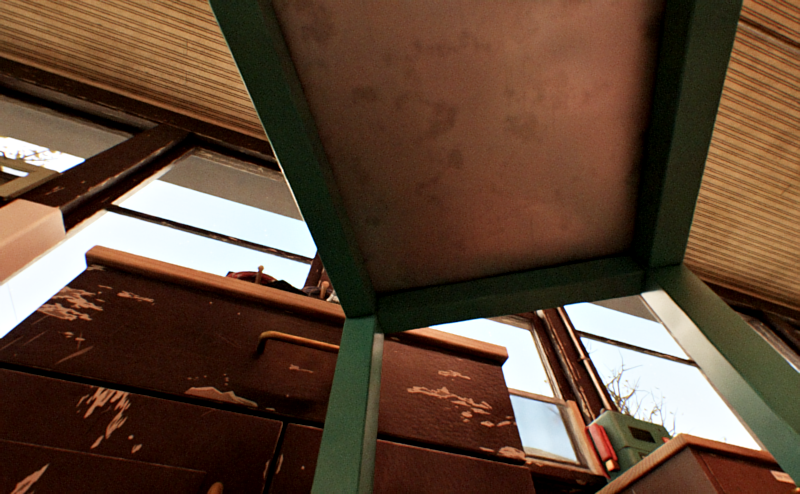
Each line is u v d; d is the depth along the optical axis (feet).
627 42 0.975
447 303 1.340
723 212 8.228
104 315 1.408
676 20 0.894
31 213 1.326
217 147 6.757
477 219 1.275
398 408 1.504
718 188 7.923
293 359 1.526
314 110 1.076
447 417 1.546
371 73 1.020
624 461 3.021
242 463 1.163
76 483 0.988
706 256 8.893
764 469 2.583
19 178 4.180
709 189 7.931
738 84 6.776
